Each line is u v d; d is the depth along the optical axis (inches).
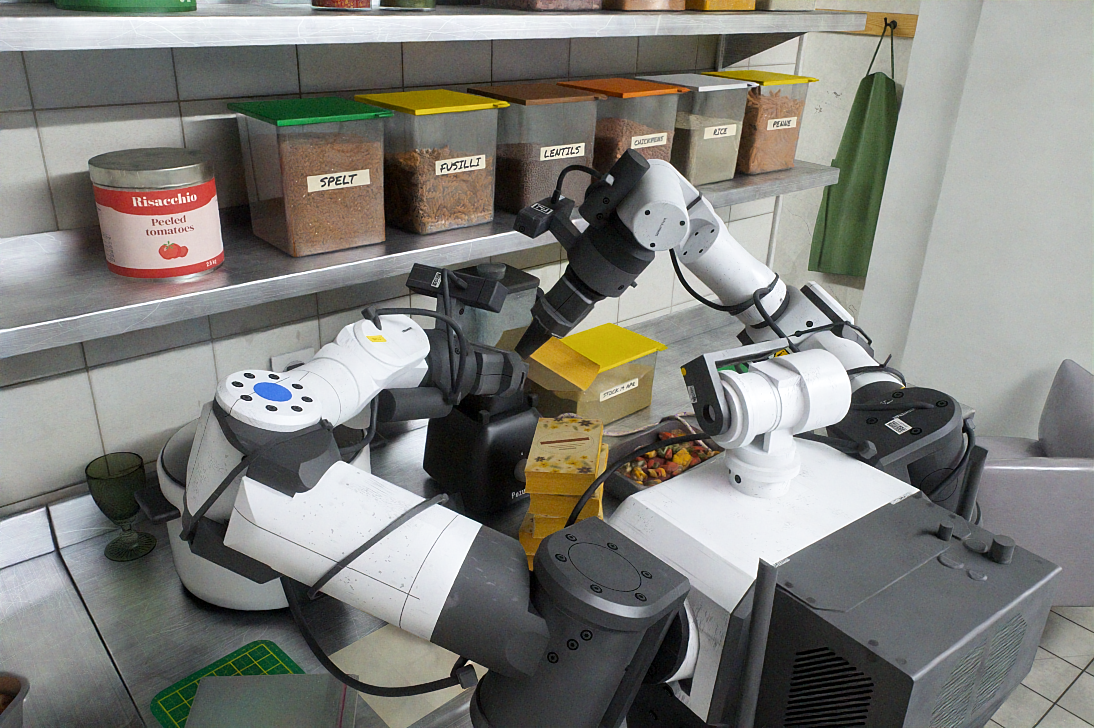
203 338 58.21
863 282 141.79
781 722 25.17
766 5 69.67
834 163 137.63
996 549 25.29
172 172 43.97
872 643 22.10
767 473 27.54
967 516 28.66
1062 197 106.73
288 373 29.38
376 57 59.33
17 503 54.06
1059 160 105.97
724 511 27.43
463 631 22.88
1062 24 102.15
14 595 51.94
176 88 51.77
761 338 42.67
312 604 52.08
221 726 42.88
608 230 40.06
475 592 22.80
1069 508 85.00
